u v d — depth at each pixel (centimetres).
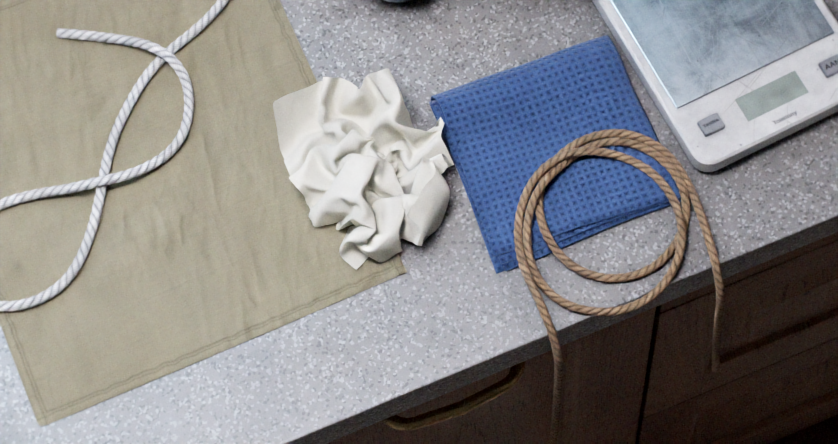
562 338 190.2
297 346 188.3
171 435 185.8
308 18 199.6
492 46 198.0
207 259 191.3
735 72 193.4
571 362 211.4
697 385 231.9
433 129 193.4
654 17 195.6
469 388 205.2
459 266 190.5
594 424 229.4
